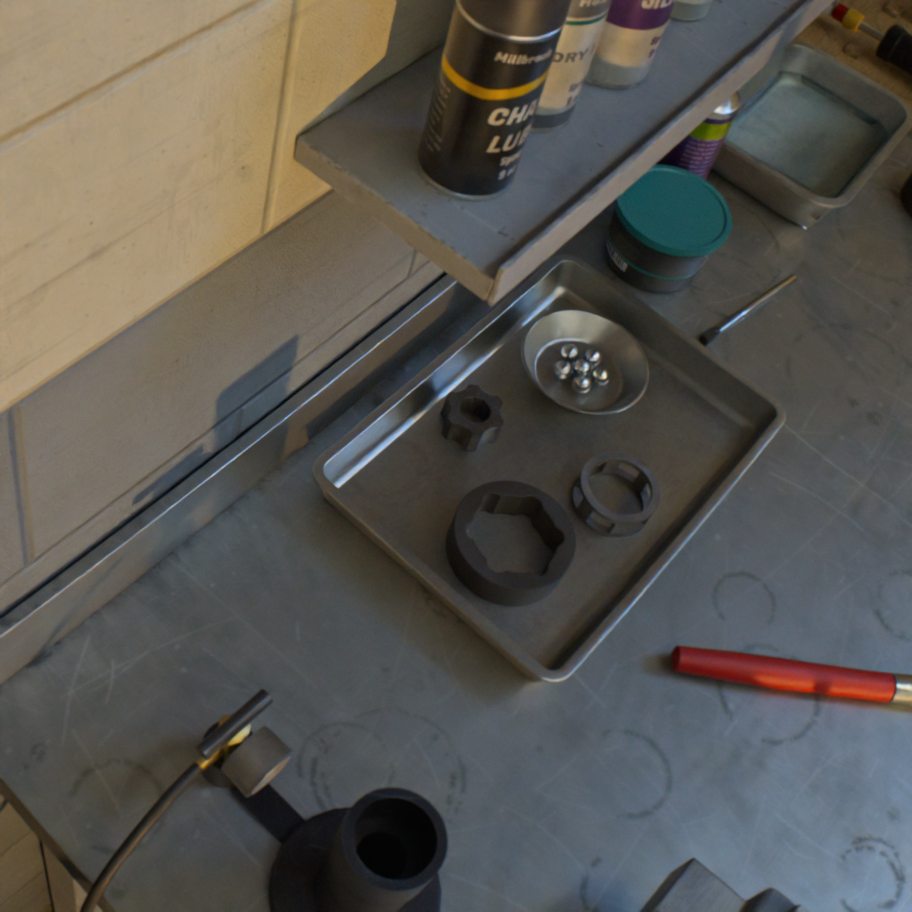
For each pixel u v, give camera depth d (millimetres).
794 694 885
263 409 973
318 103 739
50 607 866
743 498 1014
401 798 697
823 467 1036
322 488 977
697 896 704
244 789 770
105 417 785
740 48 818
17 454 731
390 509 1001
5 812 1150
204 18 605
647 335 1117
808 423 1070
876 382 1103
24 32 519
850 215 1262
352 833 682
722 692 889
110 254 672
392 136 742
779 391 1095
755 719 872
